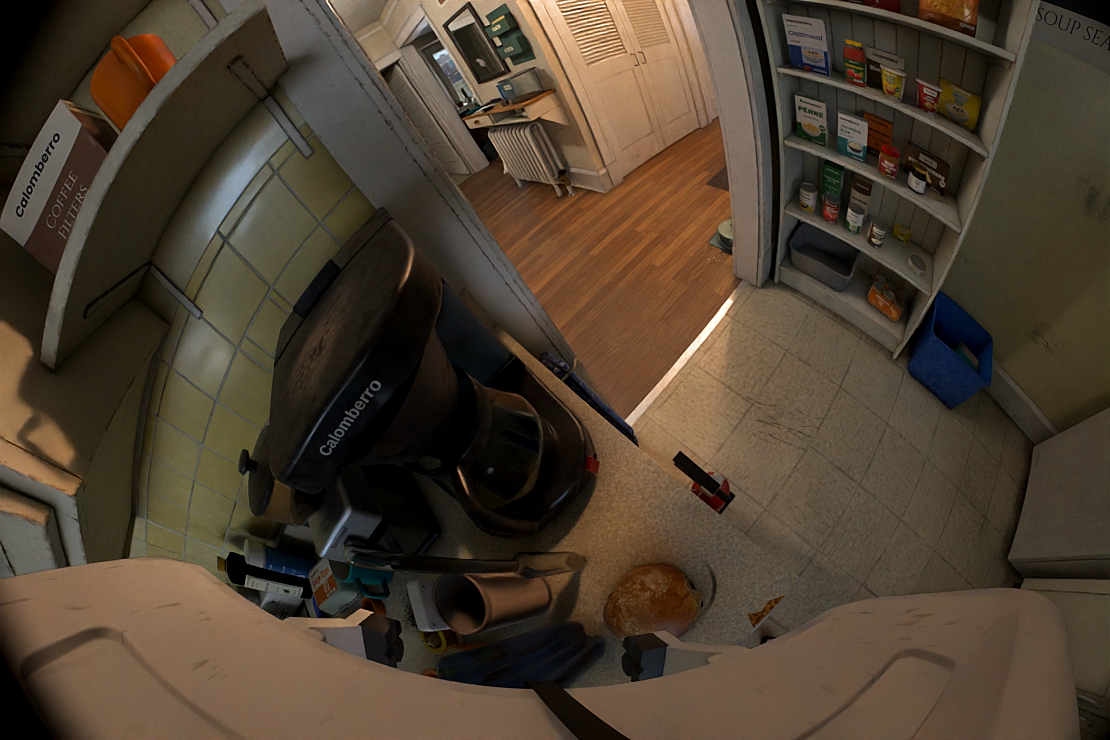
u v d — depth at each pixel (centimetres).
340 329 16.4
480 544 39.3
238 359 27.0
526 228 238.2
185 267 14.7
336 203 29.9
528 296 59.5
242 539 32.4
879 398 99.7
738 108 76.1
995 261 38.3
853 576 71.7
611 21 133.5
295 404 15.1
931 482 70.1
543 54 131.9
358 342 14.5
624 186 226.4
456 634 31.9
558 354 73.6
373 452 17.0
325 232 30.8
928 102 23.7
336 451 15.1
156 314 12.0
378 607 35.8
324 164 25.4
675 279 167.0
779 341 131.2
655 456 127.9
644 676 6.7
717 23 48.8
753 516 102.5
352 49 16.2
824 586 75.8
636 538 34.0
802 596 77.9
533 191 268.6
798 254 120.9
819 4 25.3
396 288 15.6
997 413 55.9
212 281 19.4
